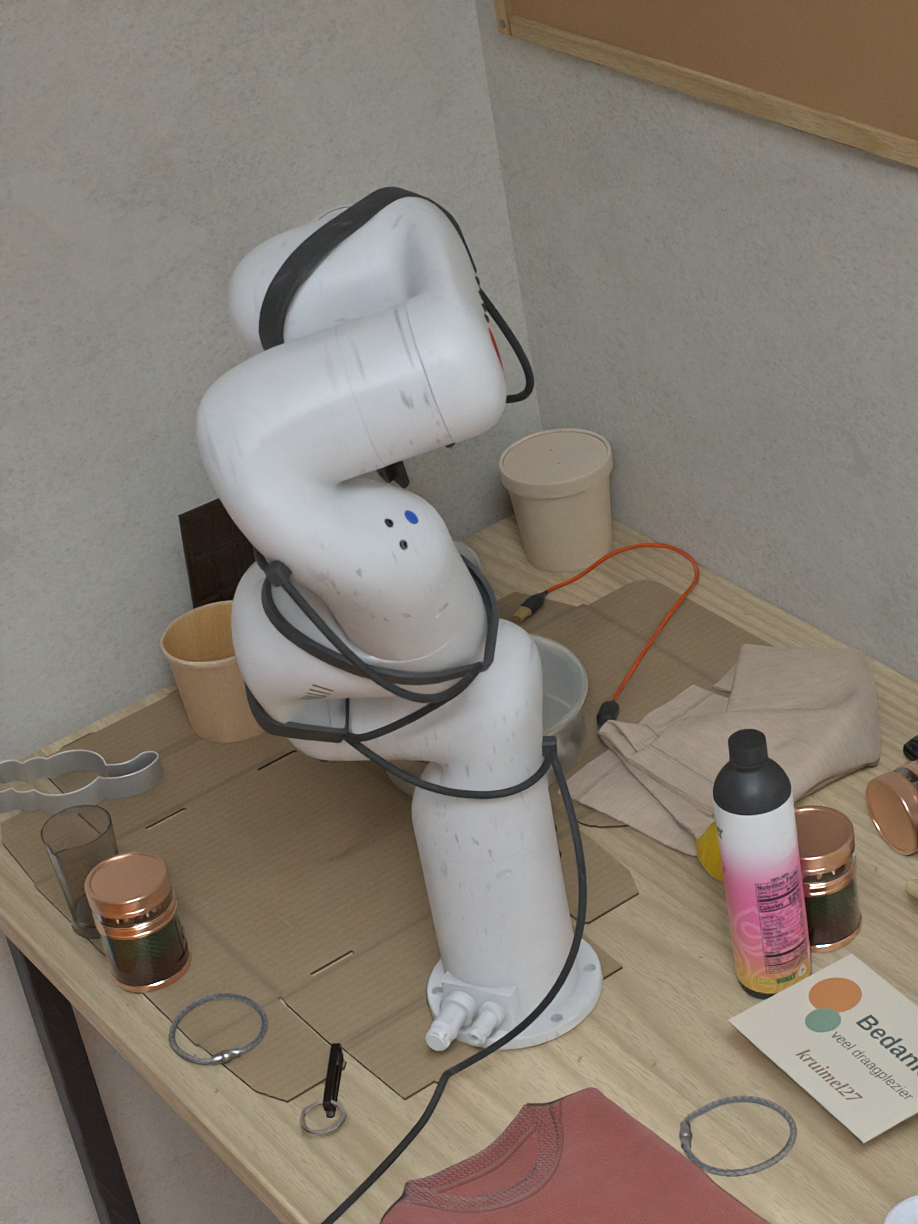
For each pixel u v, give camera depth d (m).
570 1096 1.676
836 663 2.020
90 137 1.992
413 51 2.140
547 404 2.354
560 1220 1.582
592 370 2.259
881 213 1.827
